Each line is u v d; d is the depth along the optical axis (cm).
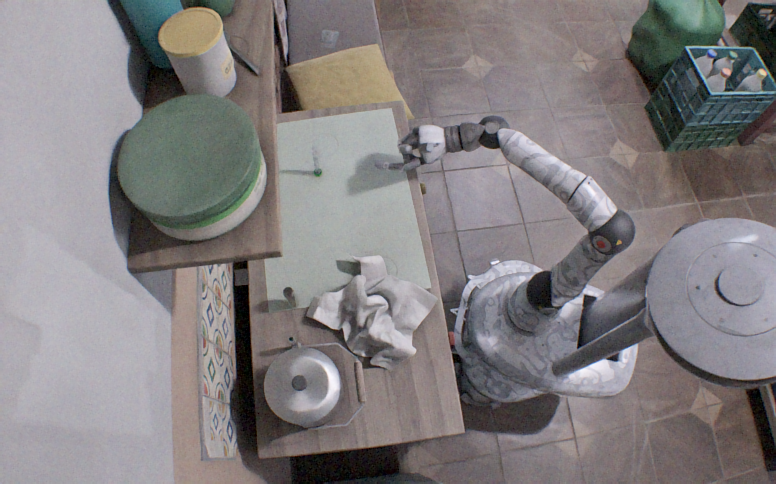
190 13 63.9
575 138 225.1
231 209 58.2
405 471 167.5
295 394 87.6
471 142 106.4
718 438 169.3
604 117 230.5
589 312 141.1
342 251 115.0
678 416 173.5
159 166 57.1
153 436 60.4
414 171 123.9
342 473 167.1
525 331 142.0
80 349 46.5
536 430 172.9
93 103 54.8
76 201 49.4
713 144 224.8
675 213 209.4
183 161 57.4
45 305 41.5
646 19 222.9
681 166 220.0
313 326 107.9
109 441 49.0
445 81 237.9
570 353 127.0
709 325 66.5
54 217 44.7
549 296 124.1
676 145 219.2
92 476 44.1
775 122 207.9
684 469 165.2
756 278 66.2
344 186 122.0
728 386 65.2
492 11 259.3
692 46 193.7
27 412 36.2
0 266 35.6
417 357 105.3
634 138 225.8
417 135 109.6
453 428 99.2
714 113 196.1
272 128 68.6
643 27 225.5
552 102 233.6
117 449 50.4
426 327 107.9
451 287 195.5
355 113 131.0
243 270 120.2
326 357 91.4
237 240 61.7
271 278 112.3
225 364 97.7
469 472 167.2
